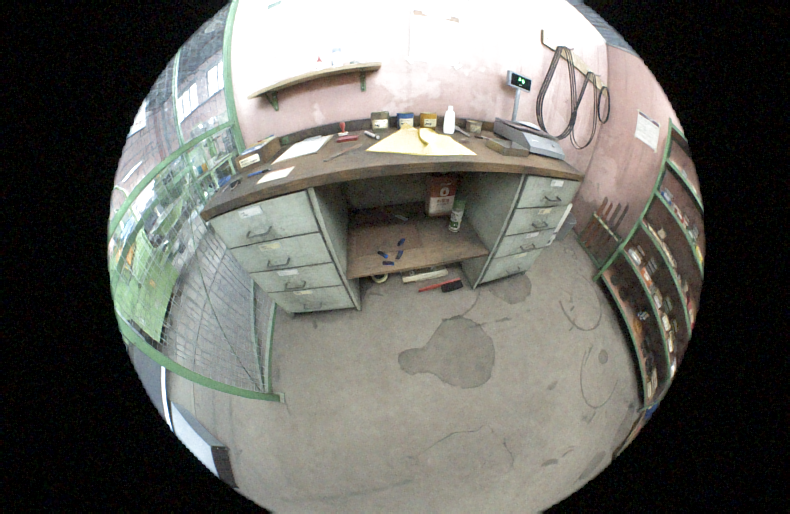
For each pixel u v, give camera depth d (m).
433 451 0.496
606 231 1.122
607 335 0.743
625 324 0.731
